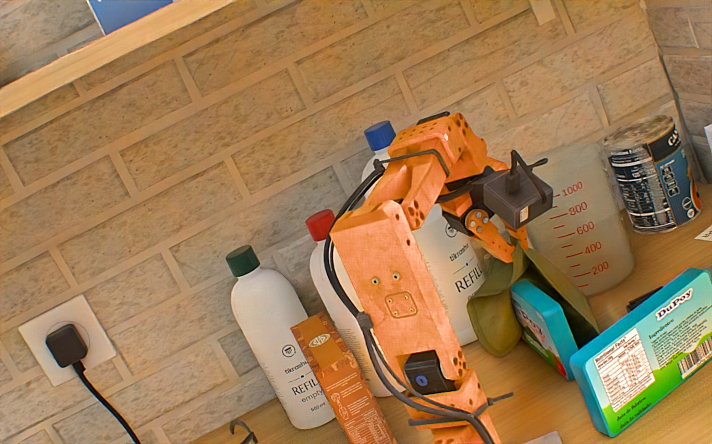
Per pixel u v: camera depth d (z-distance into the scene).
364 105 1.063
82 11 0.970
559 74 1.111
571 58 1.111
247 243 1.062
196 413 1.086
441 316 0.675
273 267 1.074
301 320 0.964
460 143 0.766
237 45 1.016
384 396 0.979
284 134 1.047
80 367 1.015
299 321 0.962
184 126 1.020
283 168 1.055
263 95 1.033
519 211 0.737
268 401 1.097
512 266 0.934
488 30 1.080
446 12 1.063
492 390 0.898
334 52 1.042
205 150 1.030
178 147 1.023
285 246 1.077
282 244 1.076
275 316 0.945
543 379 0.875
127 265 1.038
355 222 0.660
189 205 1.038
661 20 1.094
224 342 1.078
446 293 0.988
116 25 0.805
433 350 0.694
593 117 1.132
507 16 1.086
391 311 0.676
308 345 0.859
